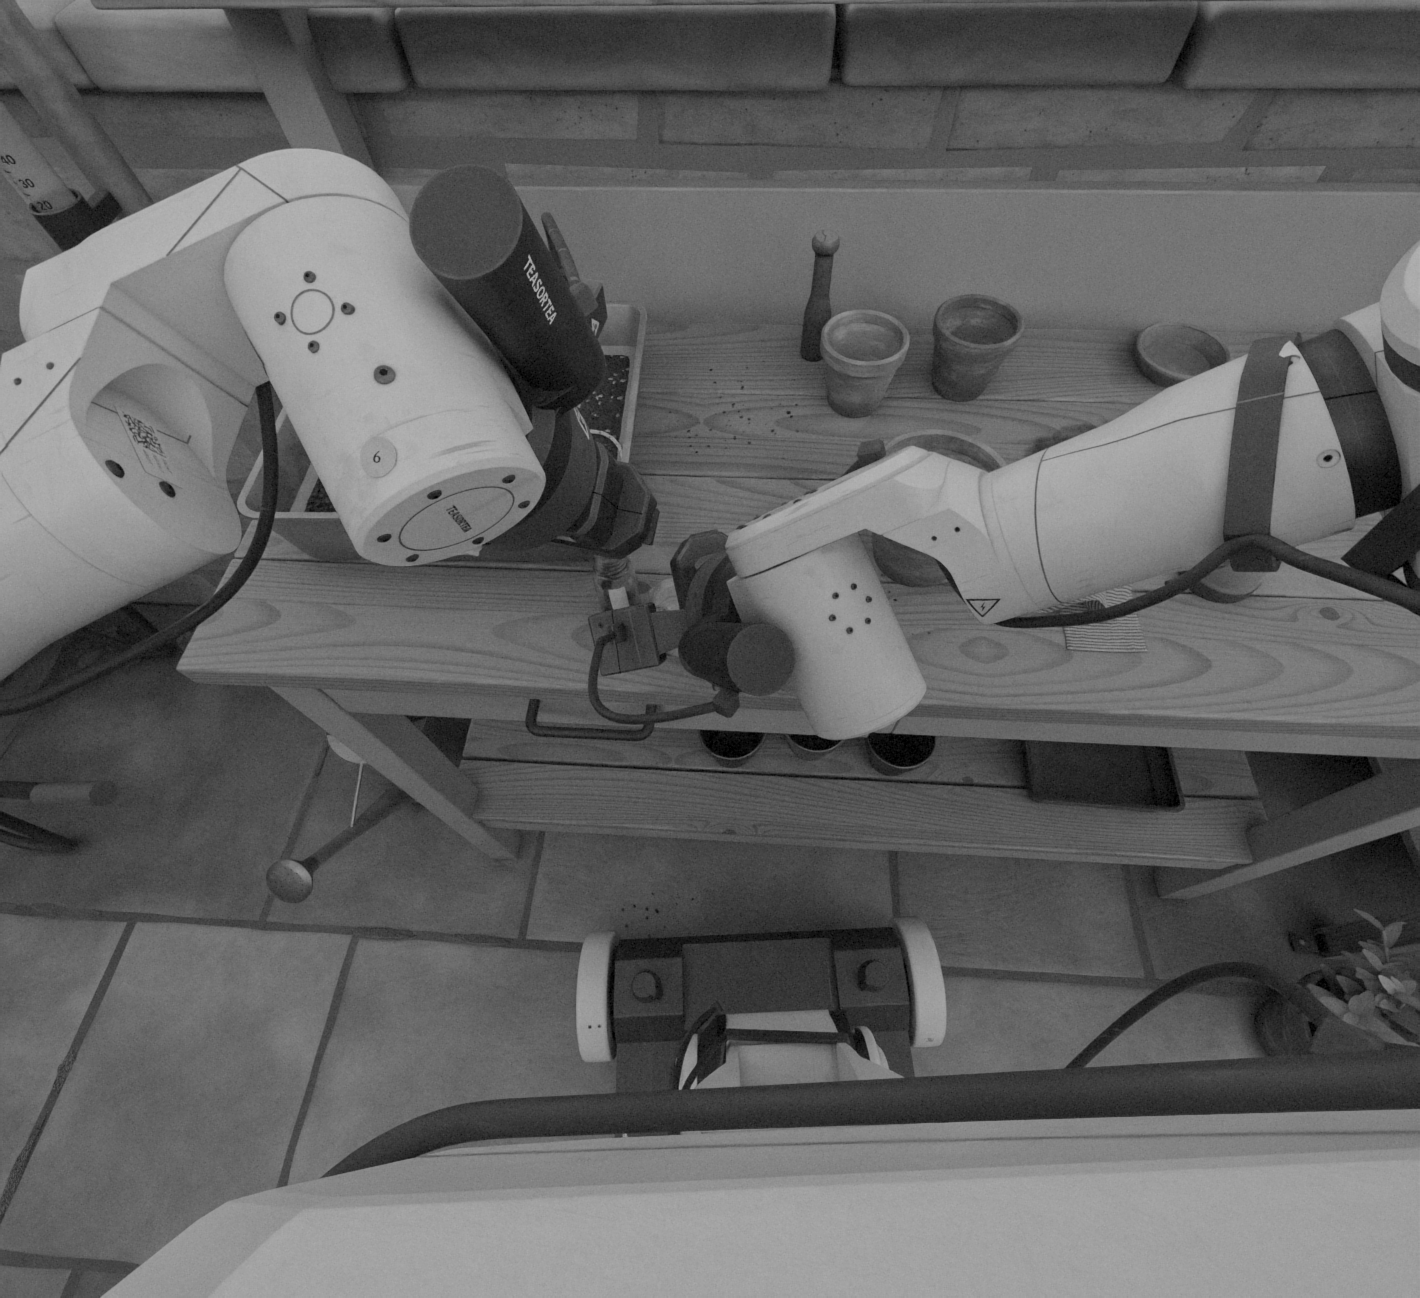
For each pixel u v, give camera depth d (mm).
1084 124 726
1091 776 1150
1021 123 729
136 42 684
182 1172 1143
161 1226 1109
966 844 1103
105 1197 1129
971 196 747
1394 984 965
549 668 619
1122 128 727
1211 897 1317
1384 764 1212
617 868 1372
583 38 661
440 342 212
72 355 199
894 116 731
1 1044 1244
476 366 220
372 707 748
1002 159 763
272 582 676
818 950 1111
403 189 778
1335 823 932
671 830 1134
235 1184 1133
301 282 202
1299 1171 53
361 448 199
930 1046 1109
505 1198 54
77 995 1281
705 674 364
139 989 1284
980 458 606
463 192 199
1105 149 748
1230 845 1091
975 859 1363
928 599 646
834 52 737
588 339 265
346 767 1494
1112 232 770
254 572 682
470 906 1342
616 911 1331
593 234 808
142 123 784
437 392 204
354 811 1238
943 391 774
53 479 197
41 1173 1147
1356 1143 62
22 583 206
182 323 225
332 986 1279
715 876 1360
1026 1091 86
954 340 706
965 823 1119
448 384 207
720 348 836
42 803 933
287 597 666
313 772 1493
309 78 669
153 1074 1215
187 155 812
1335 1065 73
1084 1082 84
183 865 1397
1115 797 1131
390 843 1409
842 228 784
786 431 762
